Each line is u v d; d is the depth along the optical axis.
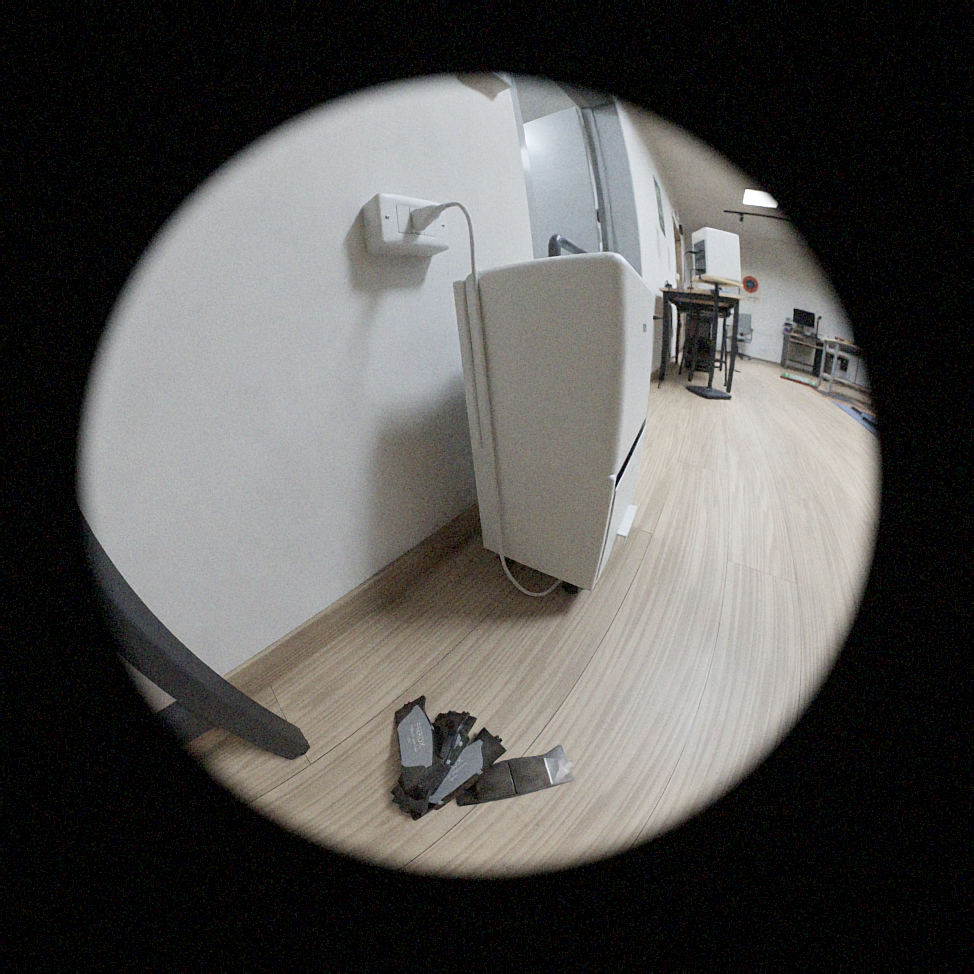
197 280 0.177
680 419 1.214
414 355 0.437
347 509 0.419
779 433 0.991
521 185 0.477
